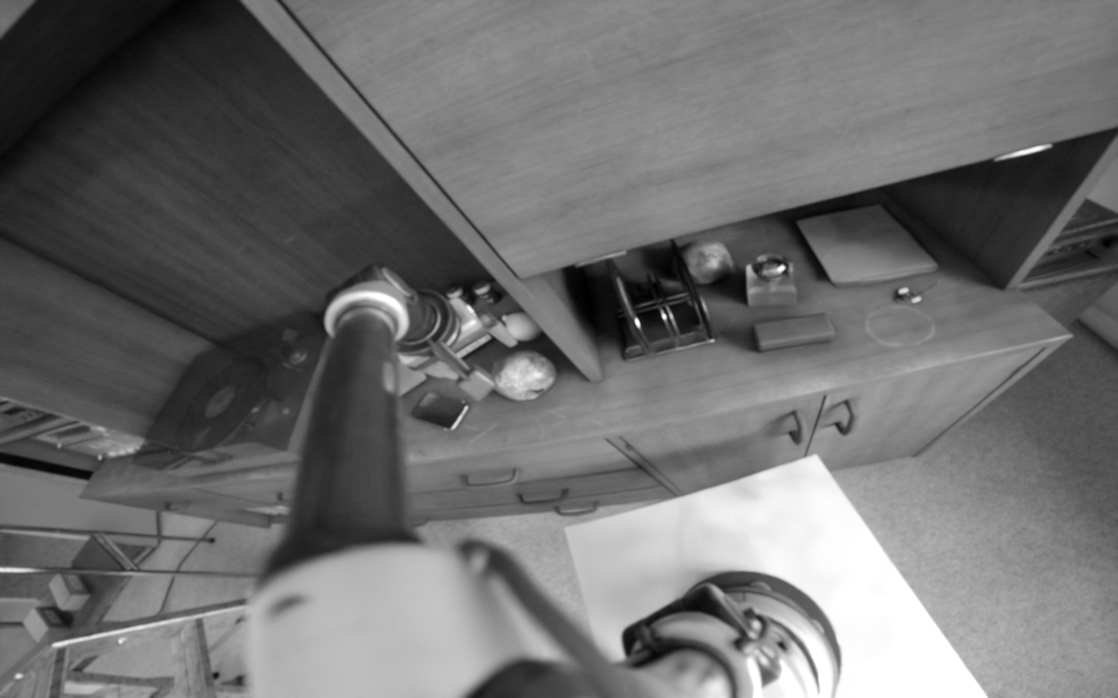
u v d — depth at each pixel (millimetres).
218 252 773
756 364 555
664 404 569
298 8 206
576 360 576
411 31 223
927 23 221
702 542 513
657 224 375
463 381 328
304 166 627
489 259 404
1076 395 885
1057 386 915
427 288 914
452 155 304
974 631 697
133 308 883
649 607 481
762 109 276
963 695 322
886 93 263
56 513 1530
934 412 616
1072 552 712
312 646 57
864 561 429
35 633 974
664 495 1015
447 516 1176
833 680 283
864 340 514
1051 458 830
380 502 92
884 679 352
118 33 391
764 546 482
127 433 792
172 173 610
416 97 261
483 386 331
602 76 255
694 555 506
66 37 327
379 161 633
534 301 464
